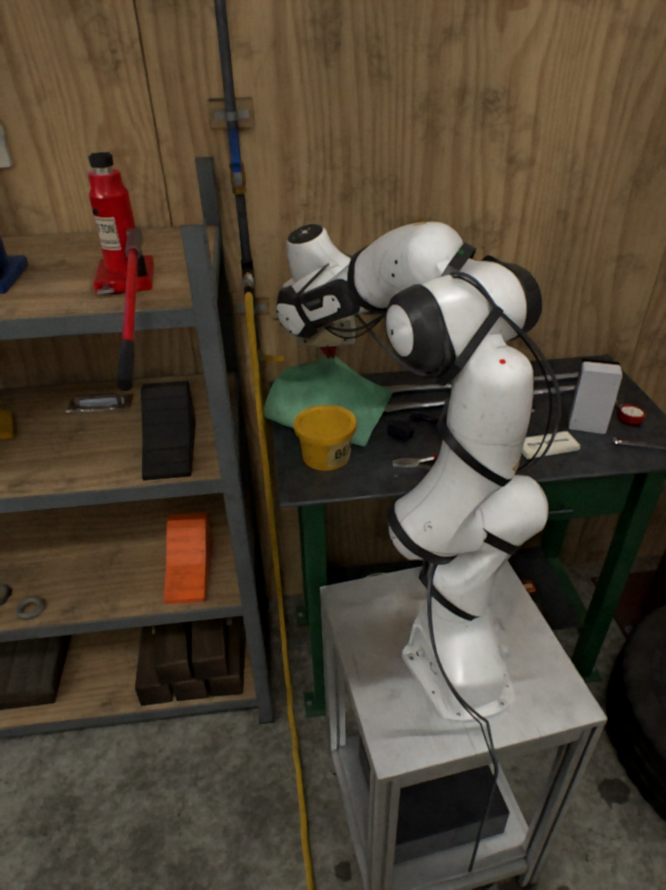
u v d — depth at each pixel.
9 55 1.224
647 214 1.571
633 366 1.839
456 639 1.092
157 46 1.245
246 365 1.684
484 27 1.293
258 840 1.617
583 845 1.594
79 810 1.683
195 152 1.365
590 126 1.432
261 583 2.140
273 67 1.290
